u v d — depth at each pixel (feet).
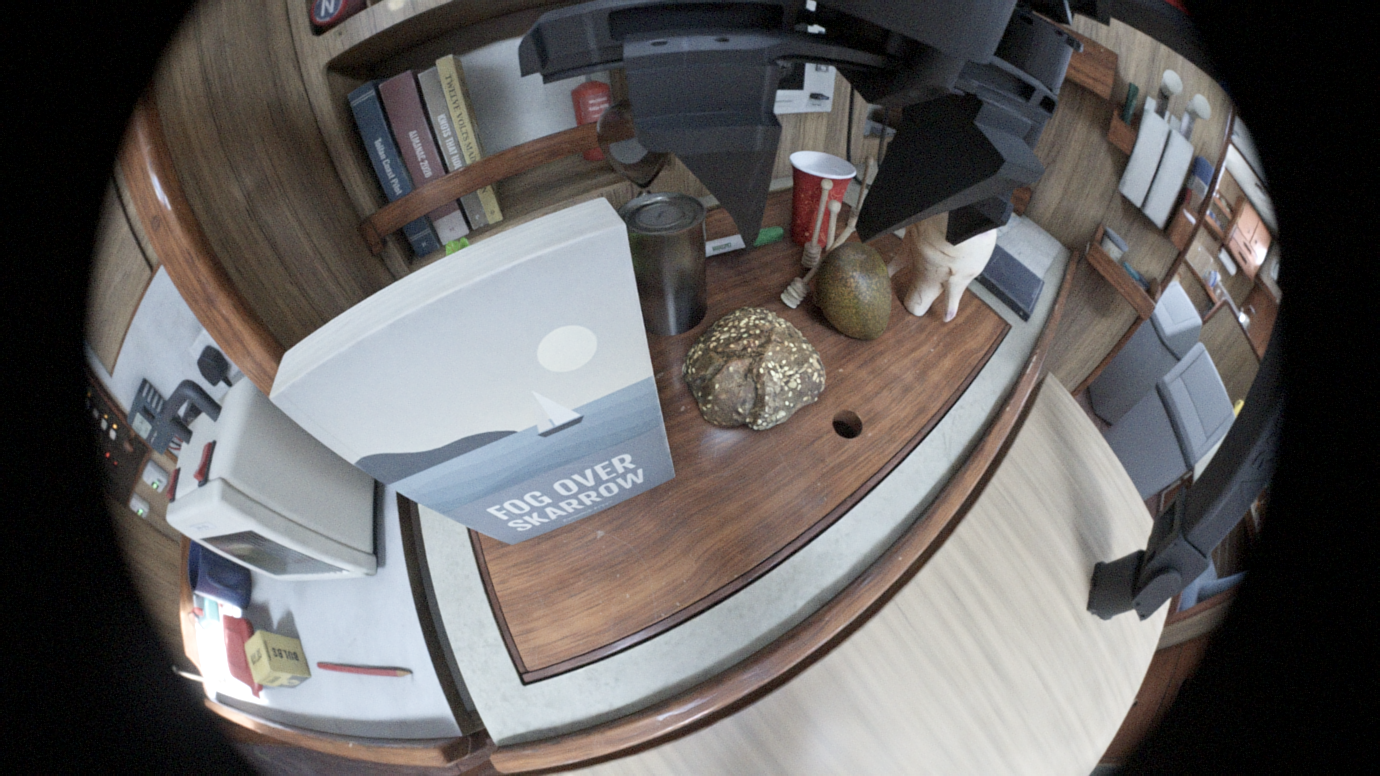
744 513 0.726
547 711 0.422
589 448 0.521
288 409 0.200
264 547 0.277
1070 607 0.375
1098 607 0.298
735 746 0.395
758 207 0.306
